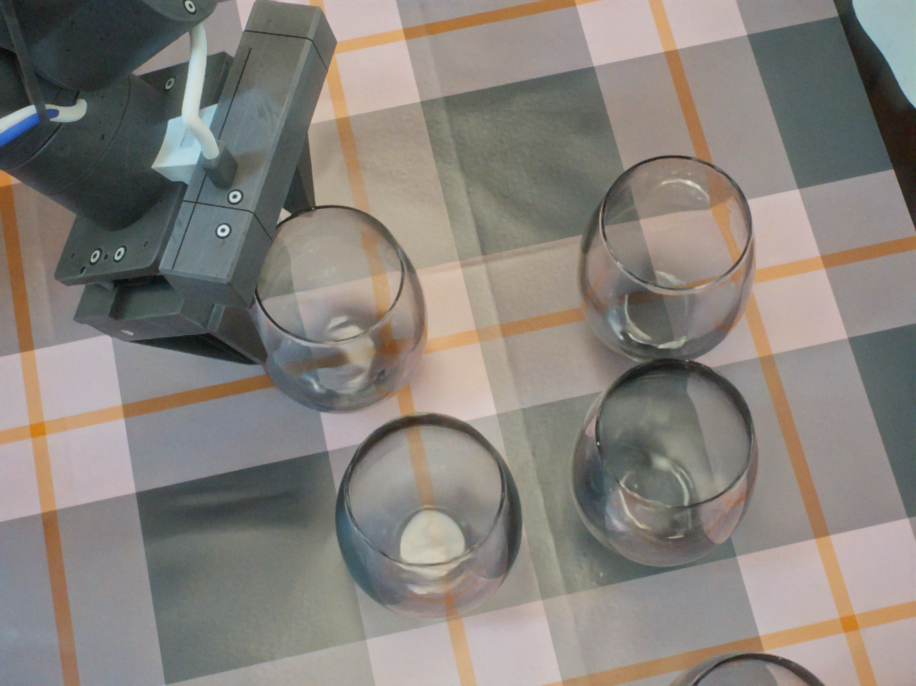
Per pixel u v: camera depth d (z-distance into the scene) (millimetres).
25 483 832
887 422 836
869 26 913
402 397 845
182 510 825
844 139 895
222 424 842
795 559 811
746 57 915
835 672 791
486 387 846
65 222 885
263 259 642
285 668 796
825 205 881
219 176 621
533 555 814
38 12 579
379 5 931
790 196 883
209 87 685
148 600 809
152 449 837
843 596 804
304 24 654
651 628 800
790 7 926
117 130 653
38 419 844
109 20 583
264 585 811
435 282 868
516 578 810
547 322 859
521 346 854
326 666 796
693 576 809
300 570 813
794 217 878
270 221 642
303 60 648
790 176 887
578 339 855
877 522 817
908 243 872
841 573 808
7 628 805
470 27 925
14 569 816
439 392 846
